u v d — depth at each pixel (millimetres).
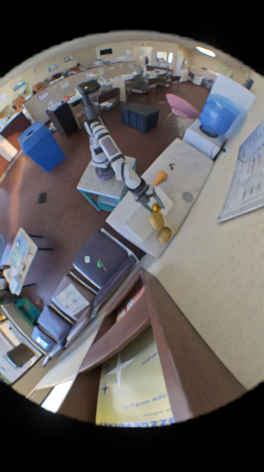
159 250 737
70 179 1746
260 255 114
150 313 149
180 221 760
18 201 1730
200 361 54
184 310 204
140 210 630
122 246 1179
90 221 1640
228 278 157
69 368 349
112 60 1882
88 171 962
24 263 1122
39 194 1729
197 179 803
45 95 1205
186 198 767
